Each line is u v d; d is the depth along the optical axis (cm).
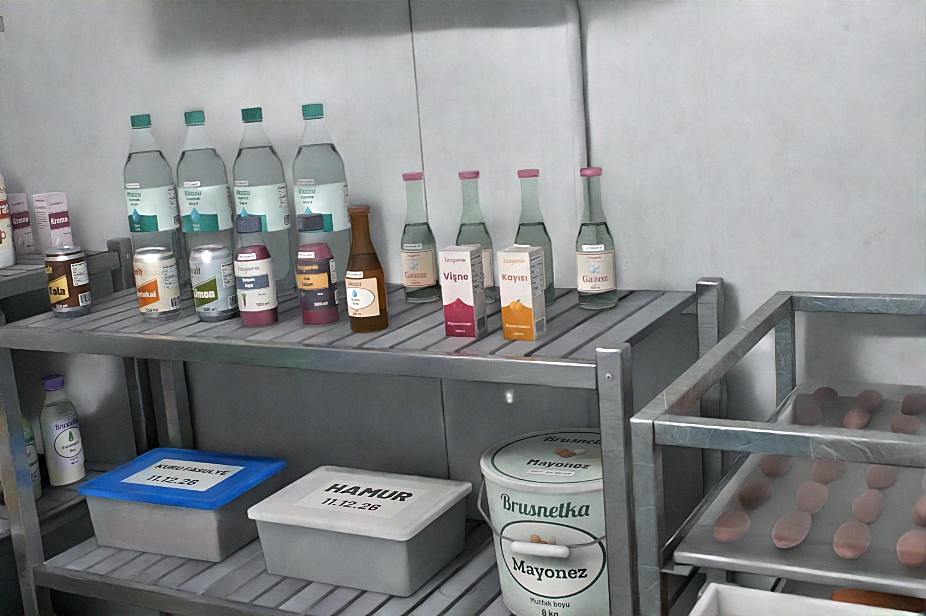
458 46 191.4
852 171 166.3
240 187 194.6
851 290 170.1
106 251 227.4
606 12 178.3
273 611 177.8
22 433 198.5
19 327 191.4
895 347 168.9
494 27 187.6
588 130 183.9
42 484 231.0
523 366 146.3
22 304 254.9
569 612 164.4
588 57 181.2
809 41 165.2
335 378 218.5
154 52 221.9
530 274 152.8
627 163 182.0
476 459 207.6
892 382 170.2
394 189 203.3
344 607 177.9
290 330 172.5
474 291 158.1
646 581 119.2
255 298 174.9
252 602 182.5
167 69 221.3
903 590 108.8
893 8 159.1
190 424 235.5
